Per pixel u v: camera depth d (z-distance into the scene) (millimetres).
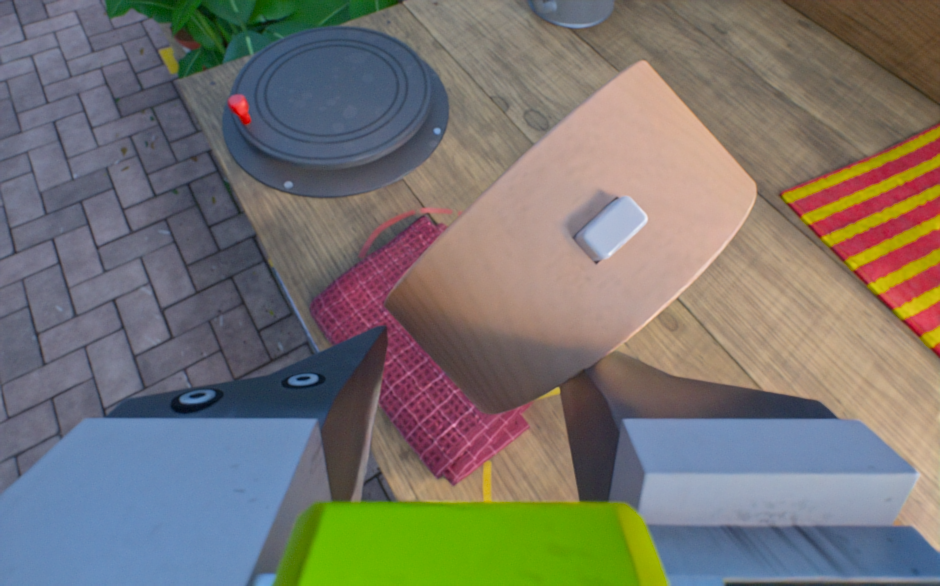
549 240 95
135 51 1880
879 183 606
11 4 1999
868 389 483
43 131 1673
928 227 575
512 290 99
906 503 434
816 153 633
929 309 523
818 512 68
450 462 418
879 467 65
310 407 81
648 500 67
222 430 73
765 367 491
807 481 65
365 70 632
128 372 1281
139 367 1290
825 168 621
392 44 658
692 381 91
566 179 94
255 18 1031
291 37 659
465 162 609
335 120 588
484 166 607
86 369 1284
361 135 577
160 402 83
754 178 610
